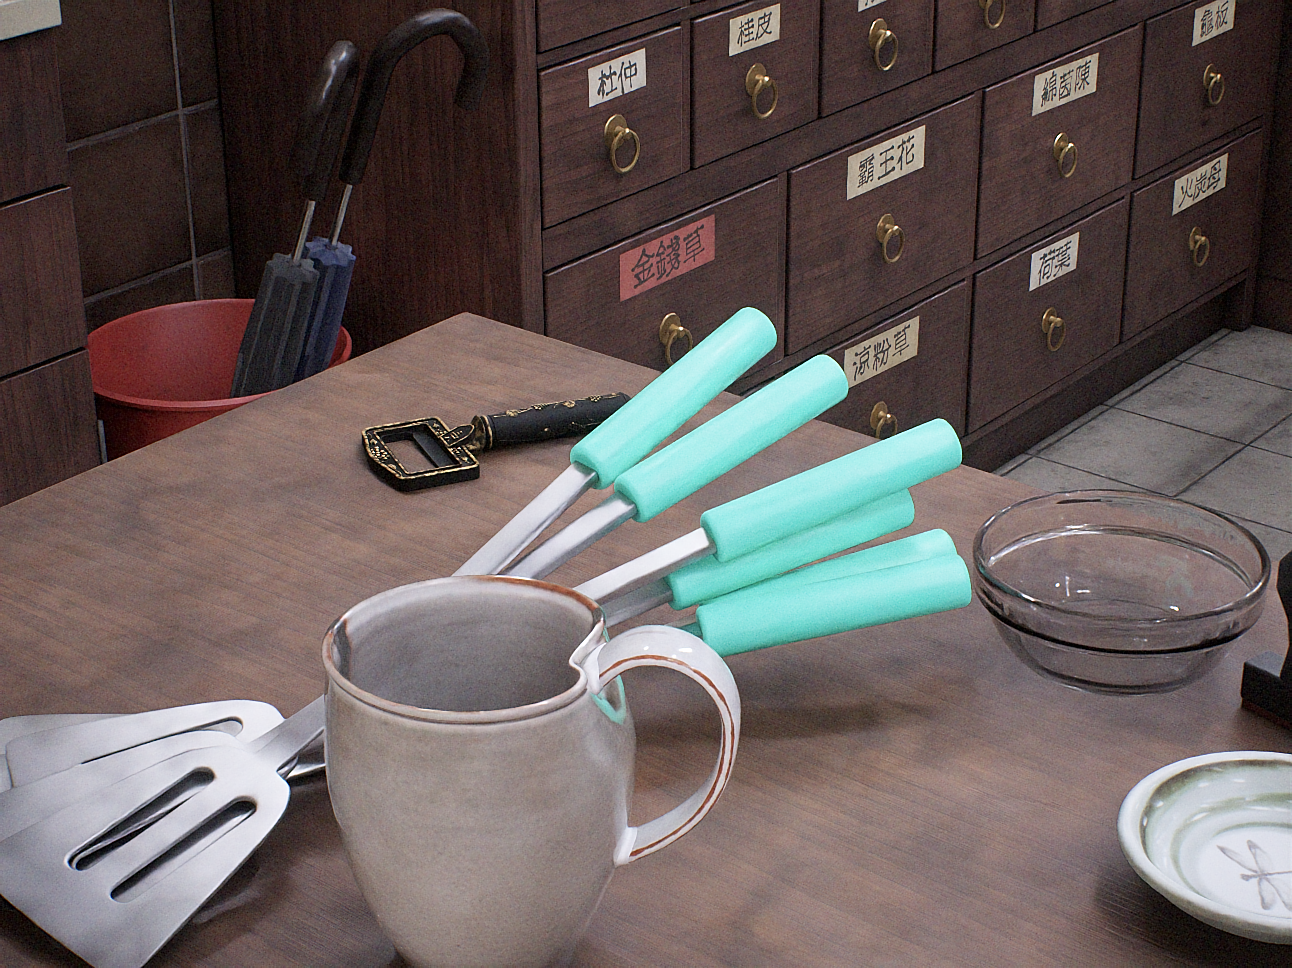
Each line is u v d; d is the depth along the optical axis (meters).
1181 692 0.878
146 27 2.371
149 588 0.954
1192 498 3.088
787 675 0.891
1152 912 0.758
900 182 2.741
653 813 0.810
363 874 0.699
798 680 0.887
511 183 2.245
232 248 2.538
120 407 2.240
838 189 2.648
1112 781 0.826
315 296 2.227
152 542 0.990
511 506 1.017
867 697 0.876
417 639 0.737
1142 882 0.773
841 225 2.671
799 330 2.662
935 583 0.844
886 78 2.663
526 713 0.662
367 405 1.111
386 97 2.311
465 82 2.150
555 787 0.675
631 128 2.342
